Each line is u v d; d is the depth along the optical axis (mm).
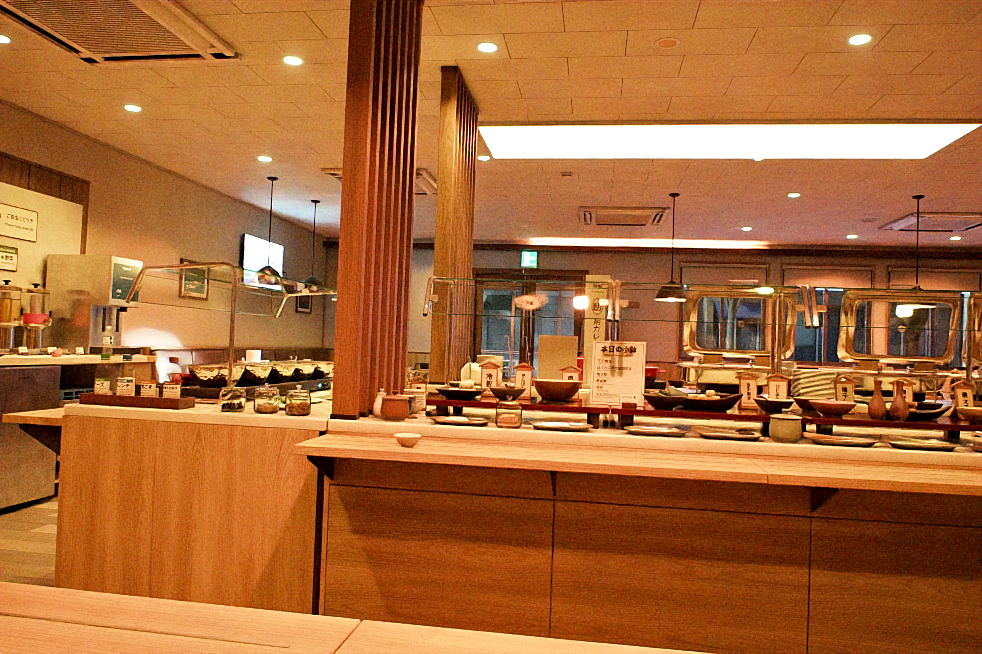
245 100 4545
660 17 3208
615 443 2253
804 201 6860
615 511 2245
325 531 2383
